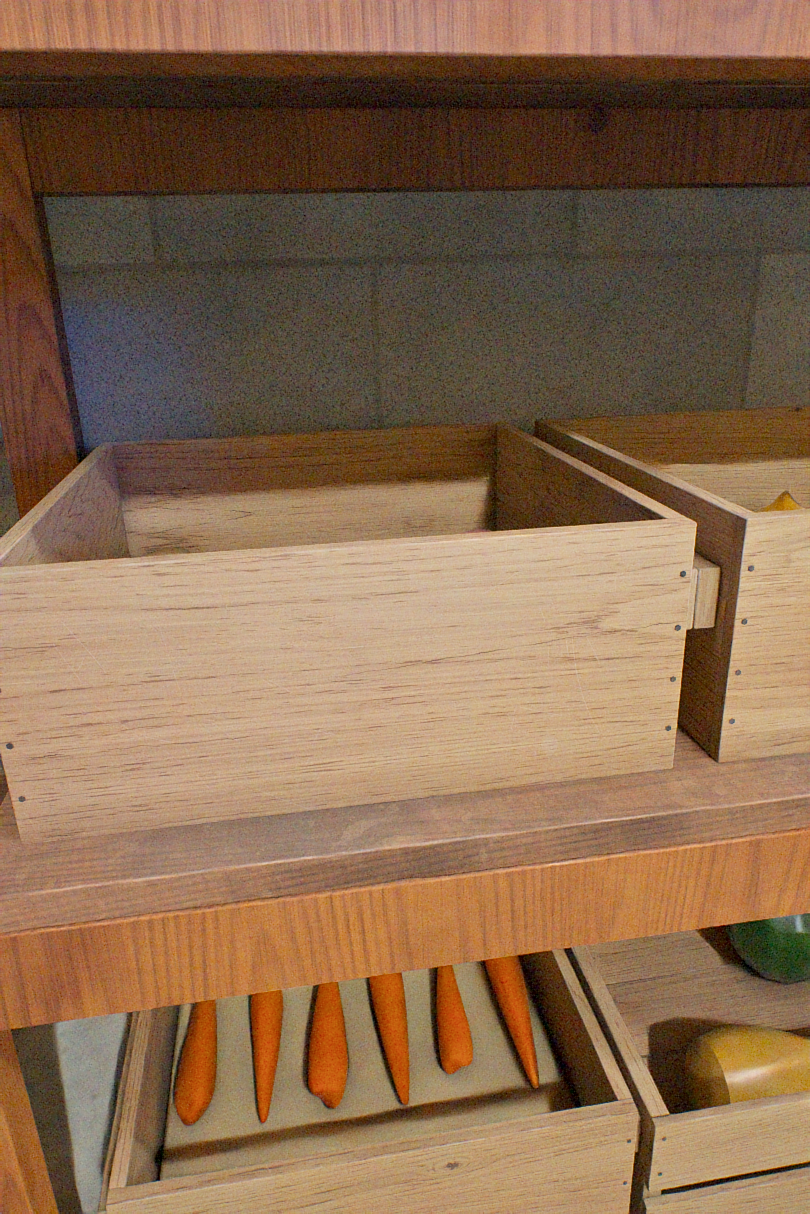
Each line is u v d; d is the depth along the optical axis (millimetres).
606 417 842
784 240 875
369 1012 837
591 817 481
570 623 478
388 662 468
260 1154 702
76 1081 901
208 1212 597
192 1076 735
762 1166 681
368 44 325
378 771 492
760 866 506
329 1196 612
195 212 778
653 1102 662
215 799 481
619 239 848
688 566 478
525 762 507
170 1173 689
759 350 912
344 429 870
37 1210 522
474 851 471
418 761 494
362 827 478
